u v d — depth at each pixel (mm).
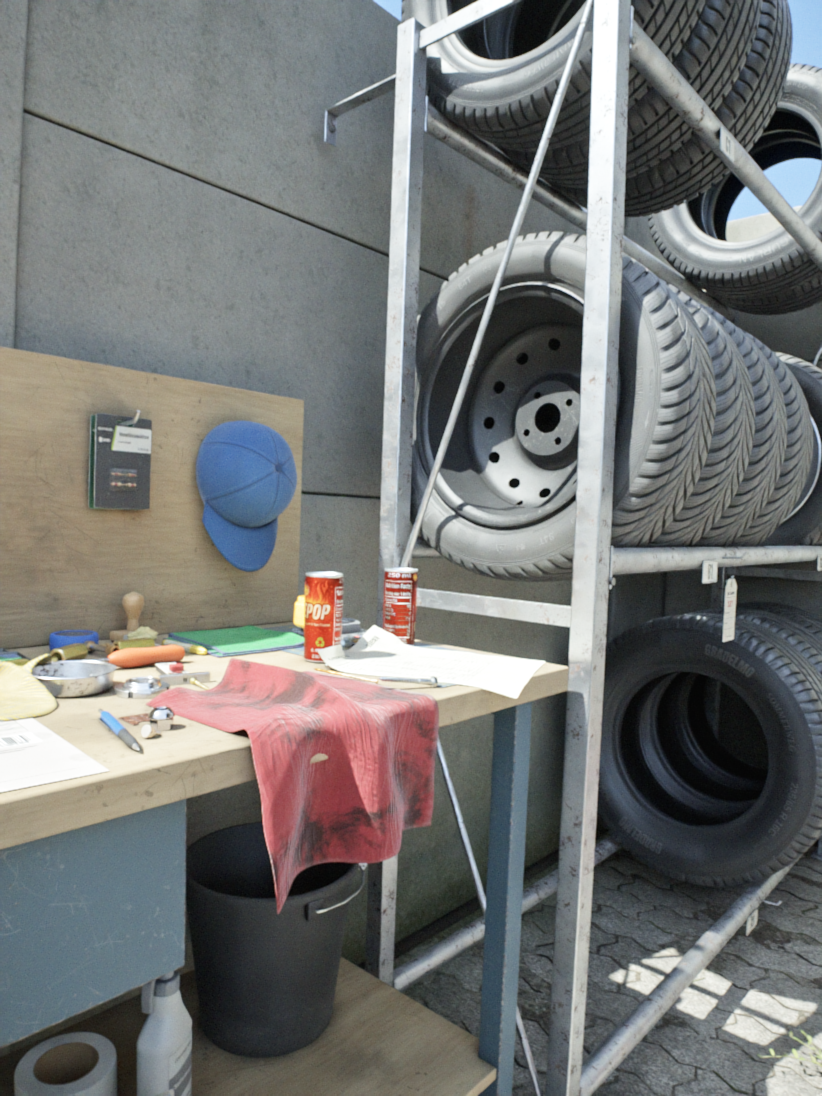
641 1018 1326
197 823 1381
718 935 1612
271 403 1360
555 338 1365
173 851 639
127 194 1216
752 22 1300
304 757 699
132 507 1145
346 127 1561
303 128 1477
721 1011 1605
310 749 709
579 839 1098
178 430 1223
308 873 1286
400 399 1336
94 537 1127
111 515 1145
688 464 1150
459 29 1265
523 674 1004
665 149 1410
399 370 1335
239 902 1033
